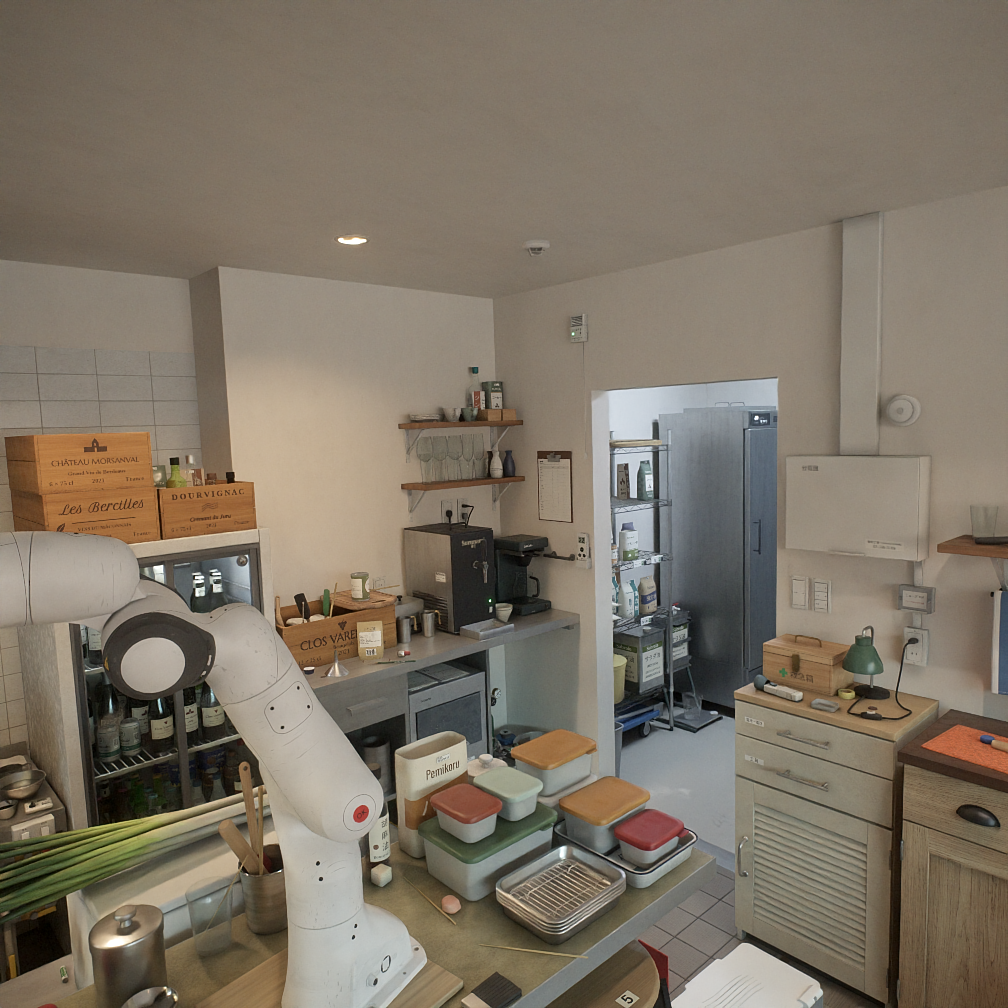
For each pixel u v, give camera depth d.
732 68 1.411
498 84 1.445
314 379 3.210
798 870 2.491
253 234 2.470
